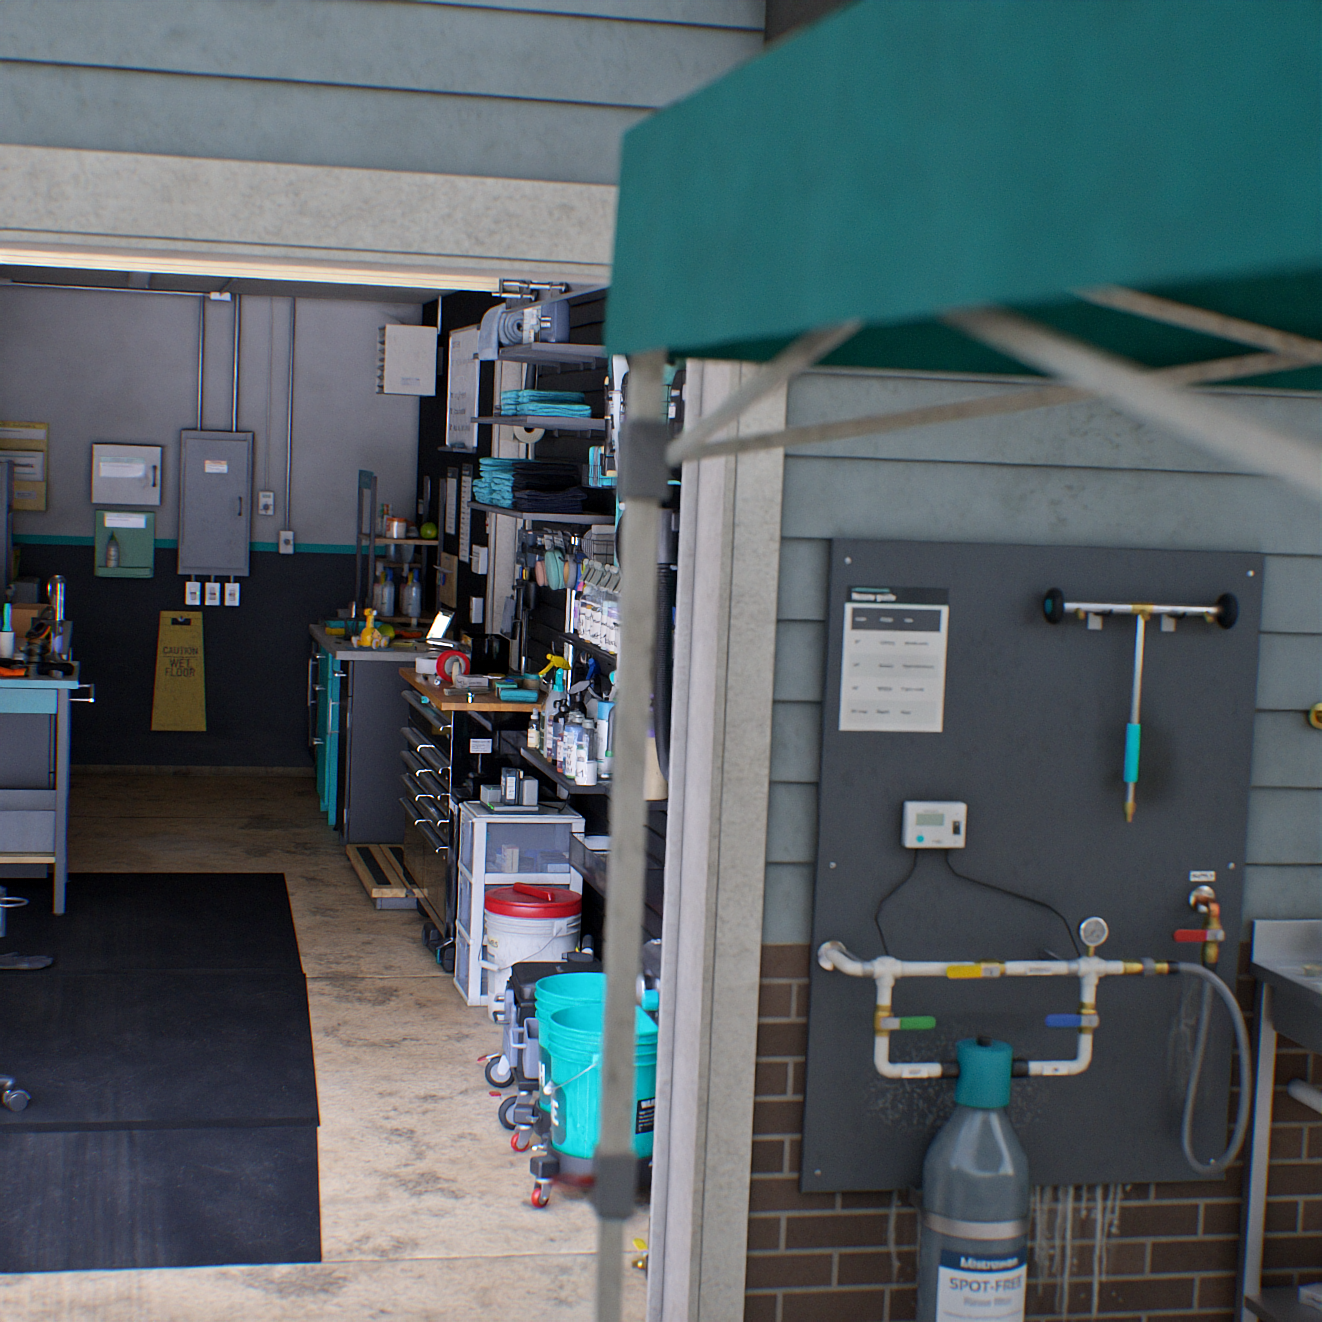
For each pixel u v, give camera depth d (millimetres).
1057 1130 4688
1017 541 4575
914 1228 4664
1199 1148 4761
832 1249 4631
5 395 12298
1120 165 1259
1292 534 4702
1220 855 4709
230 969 8156
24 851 8965
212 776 12694
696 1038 4540
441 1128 6397
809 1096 4568
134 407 12446
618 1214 2561
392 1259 5372
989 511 4560
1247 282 2673
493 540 10182
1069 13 1337
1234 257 1120
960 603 4539
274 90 4198
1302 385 2709
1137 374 1326
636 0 4315
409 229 4248
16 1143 6093
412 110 4252
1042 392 2587
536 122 4302
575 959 6908
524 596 9065
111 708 12569
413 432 12779
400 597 12197
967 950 4610
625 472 2483
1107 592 4603
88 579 12479
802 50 1853
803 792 4538
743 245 1985
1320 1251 4867
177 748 12665
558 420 7625
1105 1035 4692
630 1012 2548
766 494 4442
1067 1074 4681
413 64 4240
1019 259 1386
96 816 11243
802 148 1847
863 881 4550
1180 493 4647
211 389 12524
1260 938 4752
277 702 12758
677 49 4346
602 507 8006
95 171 4121
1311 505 4710
